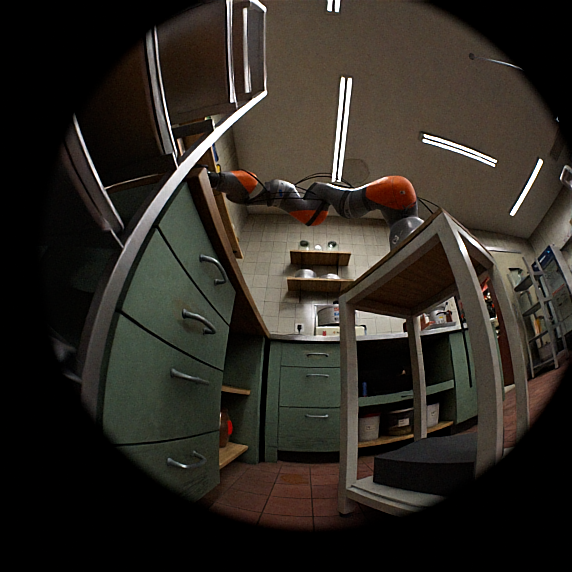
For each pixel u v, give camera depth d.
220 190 0.898
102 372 0.134
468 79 1.152
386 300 0.766
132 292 0.223
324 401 1.018
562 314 1.651
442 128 1.716
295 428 0.905
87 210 0.131
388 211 0.835
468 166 2.023
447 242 0.393
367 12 0.831
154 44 0.117
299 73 1.417
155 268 0.286
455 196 2.424
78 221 0.141
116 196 0.352
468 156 1.913
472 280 0.313
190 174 0.377
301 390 1.057
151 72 0.150
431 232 0.445
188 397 0.327
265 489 0.407
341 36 1.083
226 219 1.629
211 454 0.329
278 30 1.026
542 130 1.176
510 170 1.879
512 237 2.867
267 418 0.933
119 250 0.181
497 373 0.208
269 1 0.742
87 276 0.212
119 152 0.234
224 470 0.508
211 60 0.347
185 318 0.374
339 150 2.048
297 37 1.101
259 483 0.453
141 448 0.130
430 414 0.993
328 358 1.185
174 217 0.339
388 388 1.270
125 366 0.177
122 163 0.254
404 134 1.865
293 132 1.932
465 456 0.198
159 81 0.174
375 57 1.230
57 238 0.159
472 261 0.572
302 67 1.366
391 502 0.193
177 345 0.333
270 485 0.450
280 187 0.979
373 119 1.775
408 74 1.315
